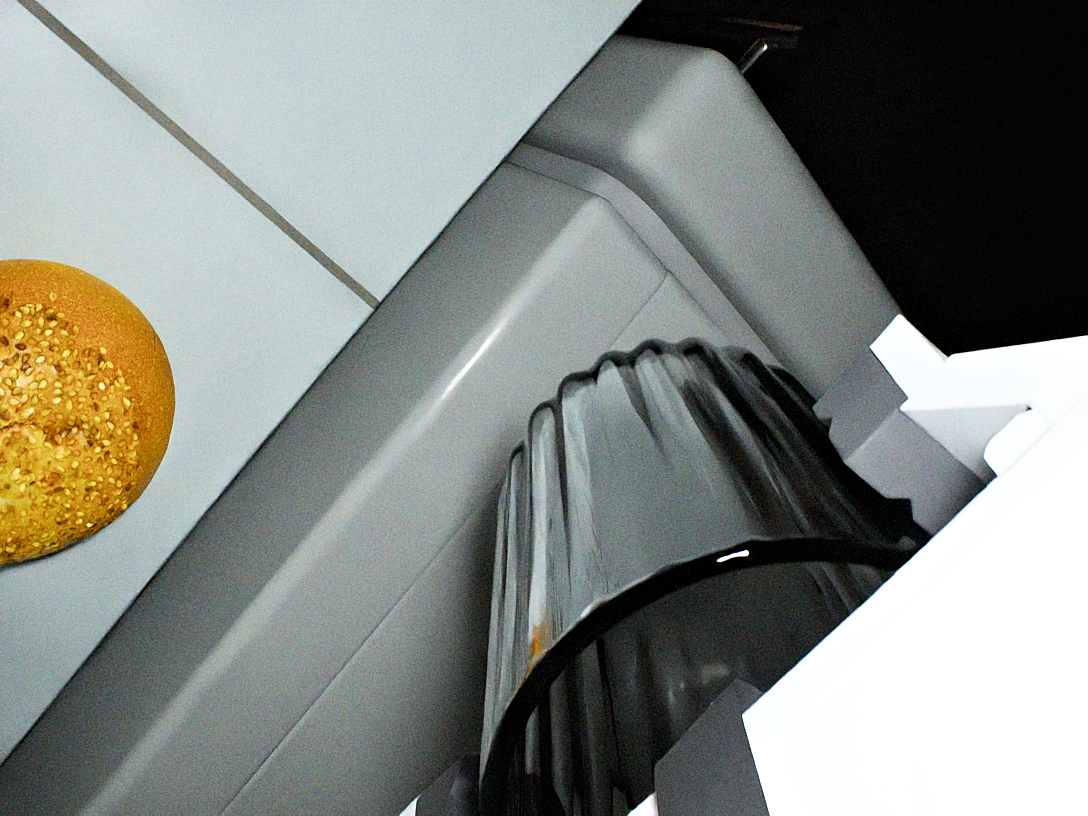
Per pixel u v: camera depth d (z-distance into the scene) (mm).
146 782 318
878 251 1573
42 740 352
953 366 106
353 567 328
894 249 1589
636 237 339
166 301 272
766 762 78
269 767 338
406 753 365
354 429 338
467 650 362
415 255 302
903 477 113
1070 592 65
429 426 324
